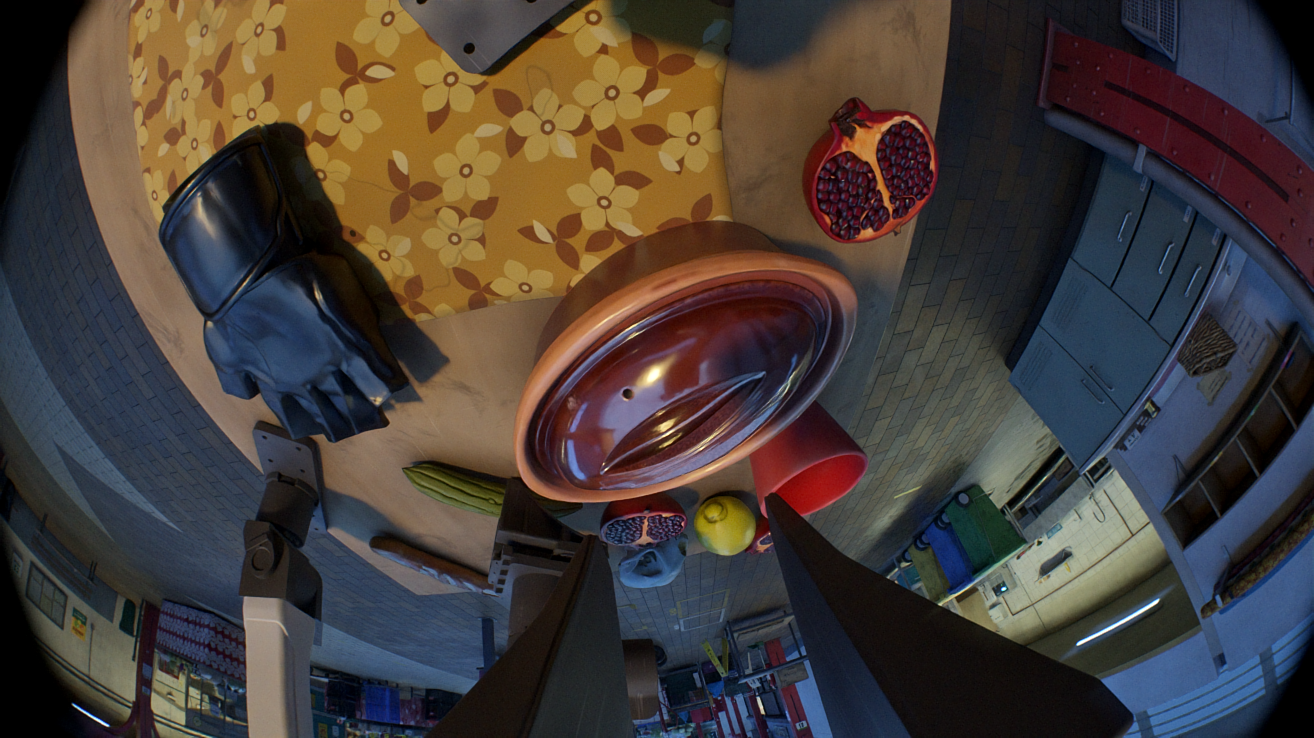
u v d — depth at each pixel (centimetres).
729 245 22.1
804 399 27.3
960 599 840.6
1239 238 33.9
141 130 7.8
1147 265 97.0
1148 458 133.5
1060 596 428.8
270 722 13.5
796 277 21.6
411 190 19.9
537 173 21.5
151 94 6.9
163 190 11.6
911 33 18.8
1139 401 110.4
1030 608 493.7
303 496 30.9
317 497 33.1
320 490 33.9
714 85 20.1
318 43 12.1
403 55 14.7
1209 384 88.9
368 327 21.4
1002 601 569.5
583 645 6.2
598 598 7.6
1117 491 342.5
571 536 35.0
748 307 20.9
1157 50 57.5
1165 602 164.6
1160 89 43.4
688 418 23.5
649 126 21.1
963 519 349.9
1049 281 163.5
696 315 20.8
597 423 22.1
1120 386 122.2
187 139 10.9
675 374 20.7
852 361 39.4
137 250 12.4
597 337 19.7
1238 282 61.9
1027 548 514.0
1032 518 512.7
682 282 18.8
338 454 31.9
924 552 420.6
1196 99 31.0
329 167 17.1
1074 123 87.3
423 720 550.8
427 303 24.9
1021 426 297.1
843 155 19.9
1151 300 98.4
